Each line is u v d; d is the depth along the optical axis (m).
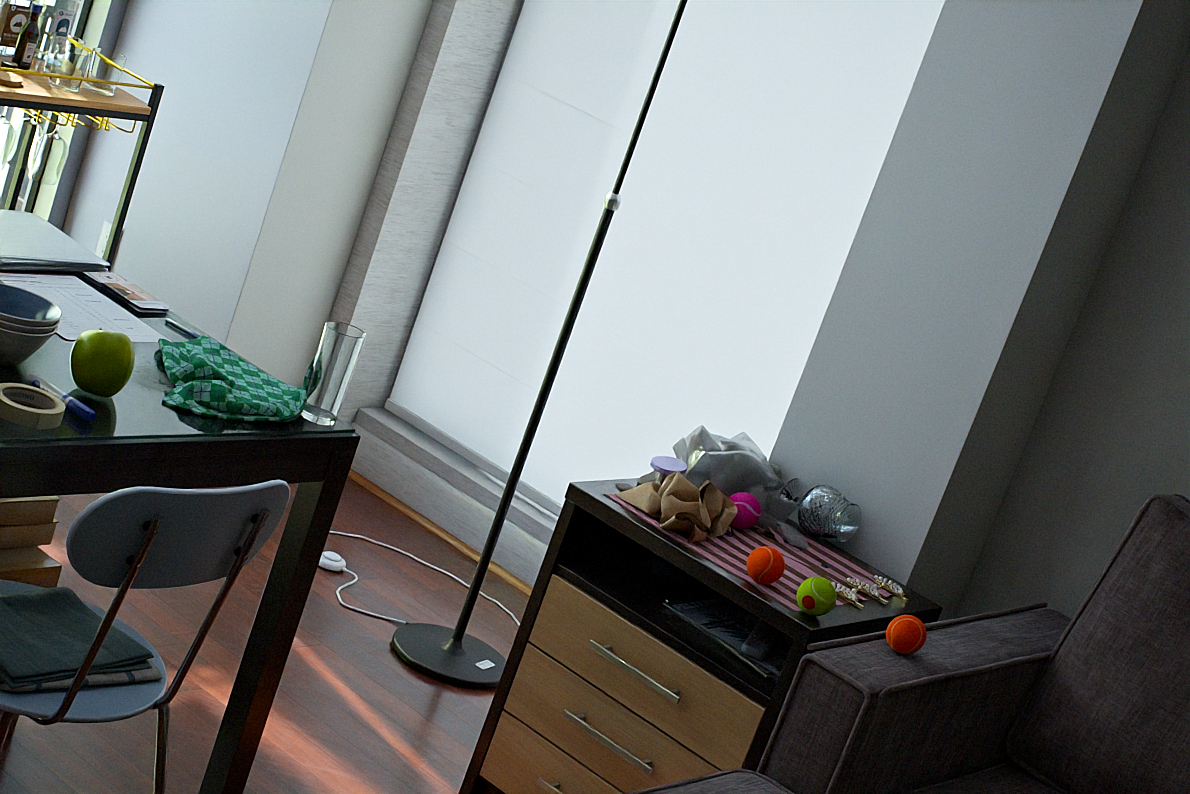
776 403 5.045
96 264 3.857
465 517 5.490
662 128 5.232
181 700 4.232
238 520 3.031
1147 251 4.169
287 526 3.593
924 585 4.259
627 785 4.006
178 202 5.462
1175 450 4.138
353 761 4.237
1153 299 4.163
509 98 5.507
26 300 3.361
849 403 4.271
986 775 3.929
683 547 3.942
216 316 5.384
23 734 3.903
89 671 3.148
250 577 4.891
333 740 4.291
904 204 4.196
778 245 5.041
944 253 4.146
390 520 5.511
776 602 3.834
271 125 5.268
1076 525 4.260
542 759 4.123
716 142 5.141
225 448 3.341
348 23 5.214
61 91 4.975
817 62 4.978
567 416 5.401
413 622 4.963
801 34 5.002
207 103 5.399
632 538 3.990
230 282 5.354
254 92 5.302
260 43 5.289
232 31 5.346
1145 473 4.175
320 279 5.518
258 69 5.293
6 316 3.226
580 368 5.377
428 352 5.666
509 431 5.509
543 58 5.443
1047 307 4.138
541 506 5.479
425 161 5.508
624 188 5.298
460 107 5.518
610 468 5.324
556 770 4.103
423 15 5.386
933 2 4.802
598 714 4.044
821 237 4.973
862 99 4.909
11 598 3.247
